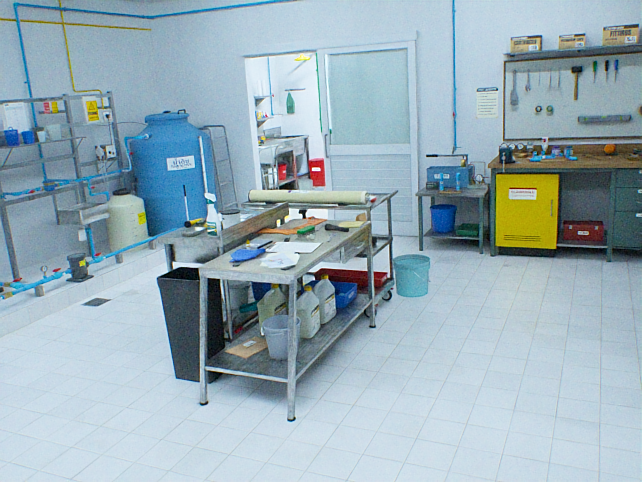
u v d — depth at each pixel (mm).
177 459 2993
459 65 6178
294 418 3265
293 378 3243
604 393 3330
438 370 3712
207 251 3832
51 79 6225
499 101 6113
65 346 4444
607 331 4092
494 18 5933
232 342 3768
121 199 6268
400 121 6534
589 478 2657
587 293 4790
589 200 6015
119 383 3820
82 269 5465
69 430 3319
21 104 5456
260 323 3857
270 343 3465
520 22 5850
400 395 3452
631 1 5443
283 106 10608
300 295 4132
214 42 7232
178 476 2861
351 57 6609
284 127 10705
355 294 4370
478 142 6300
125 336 4553
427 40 6241
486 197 6414
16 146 5201
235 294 4338
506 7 5865
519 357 3809
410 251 6251
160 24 7467
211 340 3701
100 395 3683
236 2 6985
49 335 4671
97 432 3281
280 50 6849
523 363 3728
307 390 3577
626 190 5276
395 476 2757
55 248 6370
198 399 3558
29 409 3573
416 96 6400
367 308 4562
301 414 3324
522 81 5958
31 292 5247
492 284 5133
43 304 5051
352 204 4406
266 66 10170
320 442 3054
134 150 6759
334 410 3341
